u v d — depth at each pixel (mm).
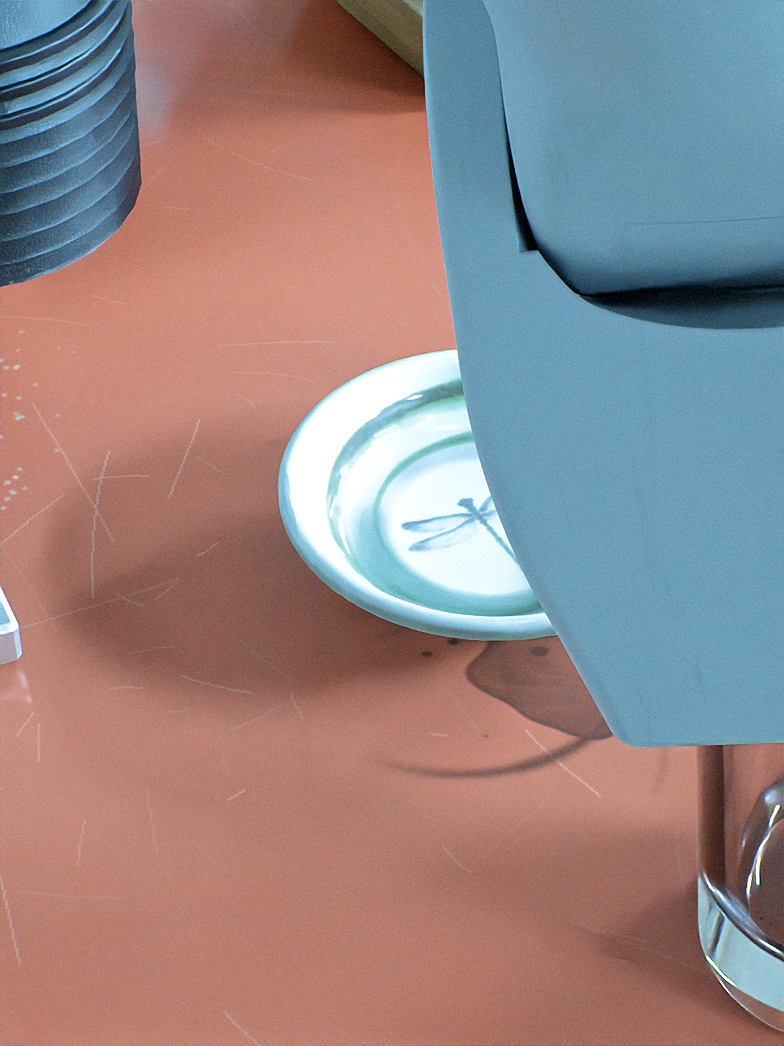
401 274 730
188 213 748
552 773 601
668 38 313
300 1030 550
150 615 635
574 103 334
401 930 569
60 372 699
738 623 377
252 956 564
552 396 364
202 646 628
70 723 610
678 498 367
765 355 355
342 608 638
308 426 647
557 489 369
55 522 658
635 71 321
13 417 686
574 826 590
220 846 585
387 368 663
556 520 372
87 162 719
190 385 696
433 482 656
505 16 330
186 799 595
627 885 578
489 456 369
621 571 375
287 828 589
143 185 758
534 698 618
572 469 368
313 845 586
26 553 650
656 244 355
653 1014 554
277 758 604
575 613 381
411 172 763
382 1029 550
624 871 581
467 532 643
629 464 366
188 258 734
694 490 365
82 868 580
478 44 356
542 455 368
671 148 334
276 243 739
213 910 572
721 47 314
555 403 364
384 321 715
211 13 822
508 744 607
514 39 334
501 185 356
